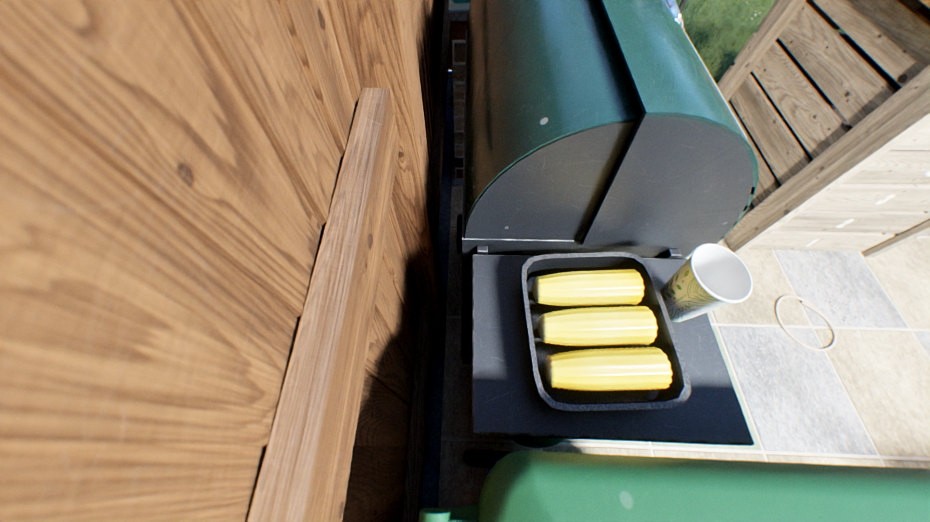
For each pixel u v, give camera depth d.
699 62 0.407
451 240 1.649
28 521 0.109
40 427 0.107
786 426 1.216
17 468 0.107
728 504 0.240
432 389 1.316
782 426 1.217
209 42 0.183
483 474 1.167
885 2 1.047
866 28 1.095
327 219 0.327
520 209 0.475
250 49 0.211
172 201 0.154
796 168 1.320
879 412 1.231
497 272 0.532
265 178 0.234
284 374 0.260
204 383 0.178
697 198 0.424
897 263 1.528
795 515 0.235
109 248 0.132
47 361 0.110
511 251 0.572
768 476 0.258
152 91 0.147
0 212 0.100
